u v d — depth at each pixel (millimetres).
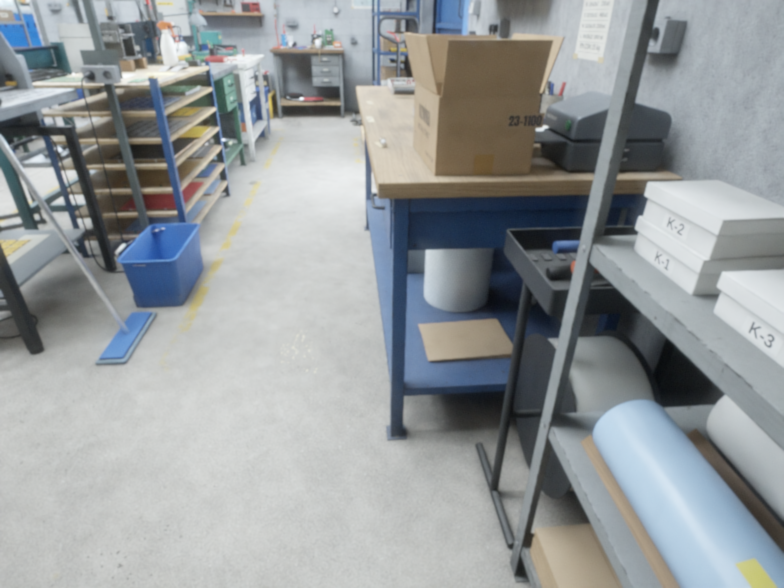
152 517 1311
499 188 1154
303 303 2308
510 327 1780
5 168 2519
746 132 998
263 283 2479
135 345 1978
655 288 623
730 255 580
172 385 1783
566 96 1801
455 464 1478
